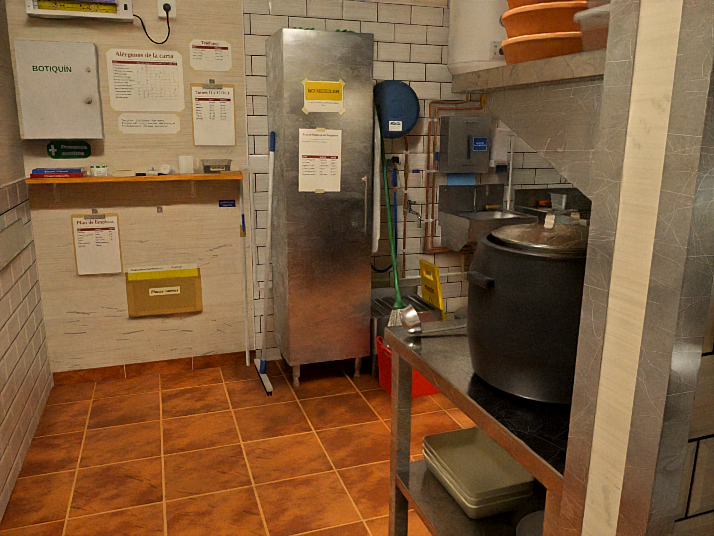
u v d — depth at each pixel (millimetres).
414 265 3652
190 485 2254
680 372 606
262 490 2226
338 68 2758
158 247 3134
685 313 589
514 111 932
